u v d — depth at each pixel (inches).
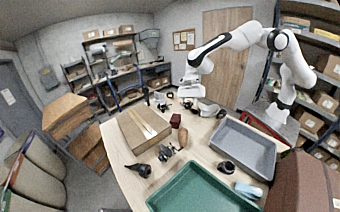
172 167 13.51
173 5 62.94
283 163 6.84
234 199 7.56
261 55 38.27
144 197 10.01
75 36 52.47
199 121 21.30
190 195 9.66
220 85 73.76
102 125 23.48
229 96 71.12
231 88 66.71
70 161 44.87
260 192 6.12
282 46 7.09
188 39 74.39
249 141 14.37
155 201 9.44
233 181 9.86
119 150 16.81
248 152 12.69
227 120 18.27
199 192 9.77
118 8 57.28
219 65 66.11
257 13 26.39
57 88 59.60
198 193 9.69
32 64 35.46
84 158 38.15
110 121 24.64
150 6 66.08
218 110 20.65
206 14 50.11
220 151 13.37
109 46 77.45
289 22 12.02
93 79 81.57
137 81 117.05
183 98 23.56
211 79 78.22
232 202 7.58
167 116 24.08
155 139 16.62
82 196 28.86
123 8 59.78
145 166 11.92
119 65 93.58
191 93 20.74
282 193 4.20
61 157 46.46
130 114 21.87
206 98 92.27
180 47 85.90
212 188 9.83
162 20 82.41
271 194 5.68
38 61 38.64
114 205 28.16
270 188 6.57
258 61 41.58
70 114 24.72
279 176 6.29
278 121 15.61
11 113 19.39
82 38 57.46
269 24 24.97
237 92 63.81
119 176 12.57
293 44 6.40
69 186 31.41
